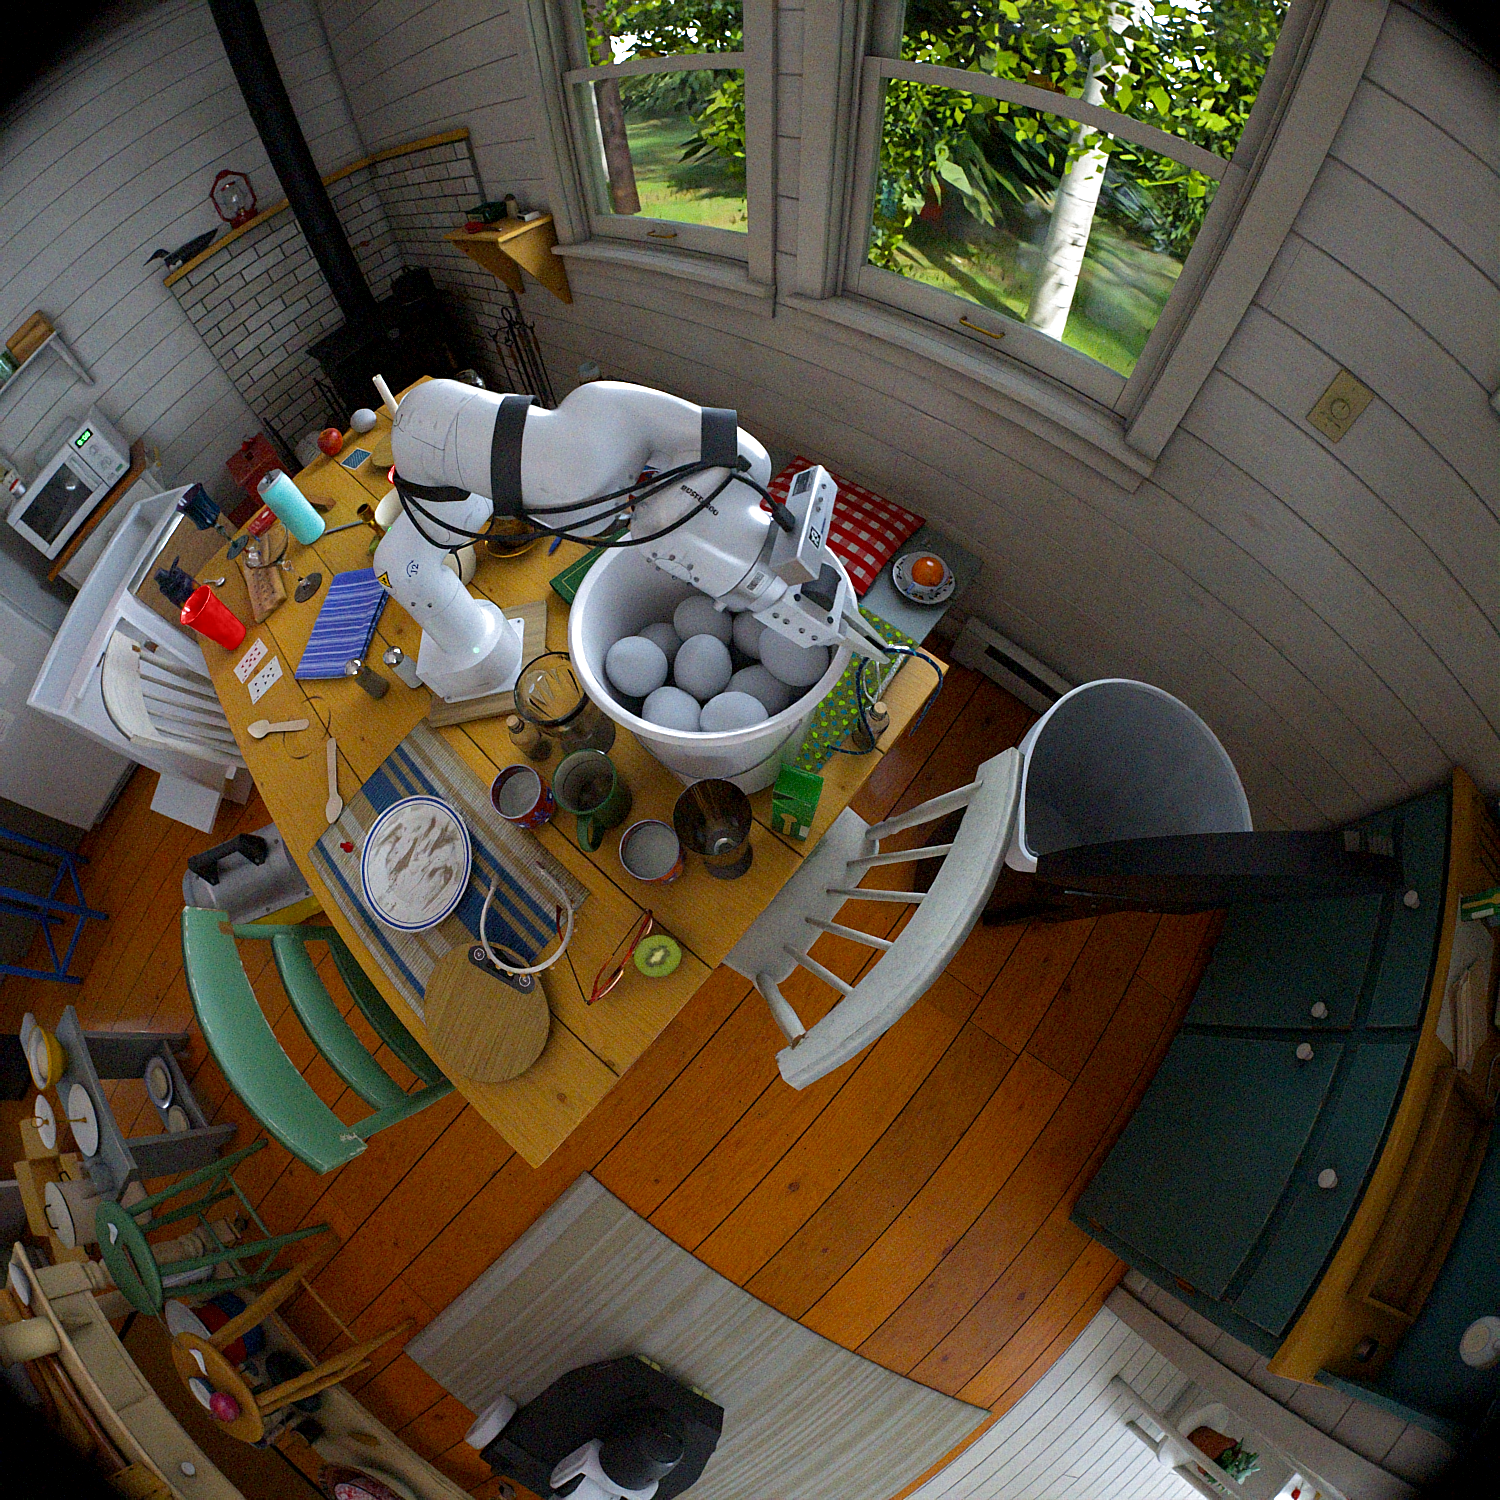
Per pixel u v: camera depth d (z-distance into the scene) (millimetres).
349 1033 616
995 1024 1262
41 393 673
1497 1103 331
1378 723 768
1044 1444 686
